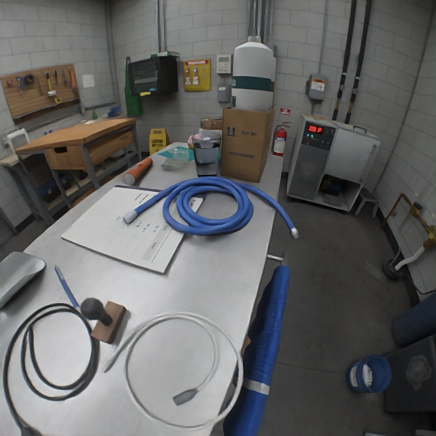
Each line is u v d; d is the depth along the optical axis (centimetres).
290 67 155.8
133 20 152.6
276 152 215.3
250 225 37.3
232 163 49.8
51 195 157.4
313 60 141.1
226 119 42.2
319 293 116.0
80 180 194.6
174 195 41.8
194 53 175.3
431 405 26.3
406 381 46.2
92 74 180.8
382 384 53.3
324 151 156.2
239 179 52.4
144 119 261.4
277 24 126.4
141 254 29.7
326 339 90.3
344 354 81.1
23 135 113.9
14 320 17.3
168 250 30.7
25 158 108.8
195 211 39.0
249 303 24.5
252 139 43.4
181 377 16.7
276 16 120.1
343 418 52.3
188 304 24.3
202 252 31.7
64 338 17.9
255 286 26.7
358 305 105.2
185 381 16.4
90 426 10.3
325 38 119.2
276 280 35.3
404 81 107.9
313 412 58.7
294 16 114.0
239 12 127.2
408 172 132.3
